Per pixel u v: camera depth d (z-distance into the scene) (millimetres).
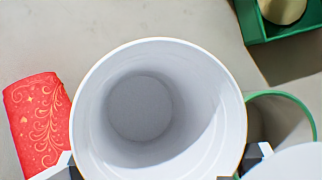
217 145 197
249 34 374
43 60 363
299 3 379
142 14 377
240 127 181
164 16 381
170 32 382
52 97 318
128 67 216
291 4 377
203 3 387
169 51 185
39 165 303
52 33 364
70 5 366
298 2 379
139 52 183
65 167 178
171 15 382
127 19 375
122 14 374
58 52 365
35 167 304
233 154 182
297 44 405
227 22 392
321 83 411
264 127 393
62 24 365
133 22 376
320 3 391
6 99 317
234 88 178
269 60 400
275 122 369
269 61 400
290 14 378
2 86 357
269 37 382
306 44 407
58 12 364
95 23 370
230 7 392
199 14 387
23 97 311
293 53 404
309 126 312
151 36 379
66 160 185
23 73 360
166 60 201
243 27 383
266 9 374
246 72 396
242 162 185
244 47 395
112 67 184
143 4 377
